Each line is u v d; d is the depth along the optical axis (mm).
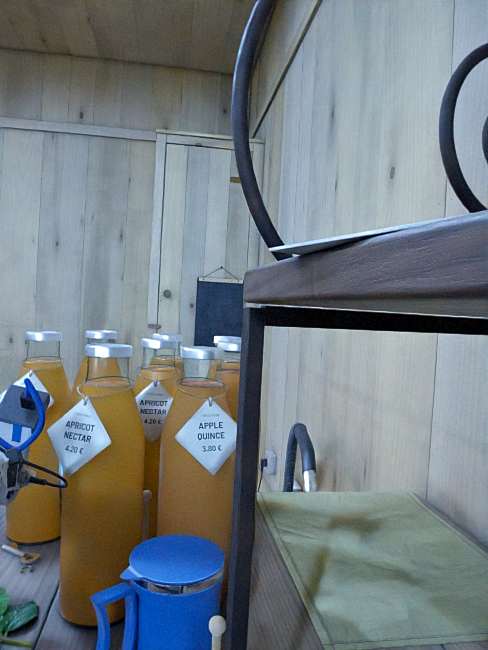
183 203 2694
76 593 467
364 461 1176
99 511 464
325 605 528
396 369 1036
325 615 510
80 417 467
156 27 2879
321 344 1559
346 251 141
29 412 409
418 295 110
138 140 3302
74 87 3226
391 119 1114
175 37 2974
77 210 3258
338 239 141
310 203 1764
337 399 1387
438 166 903
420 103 980
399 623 501
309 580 578
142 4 2672
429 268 105
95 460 461
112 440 467
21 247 3211
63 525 479
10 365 3226
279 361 2133
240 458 260
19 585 535
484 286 90
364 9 1309
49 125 3193
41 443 622
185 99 3341
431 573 608
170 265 2695
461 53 840
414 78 1009
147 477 599
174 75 3323
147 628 396
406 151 1034
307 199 1804
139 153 3307
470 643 474
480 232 91
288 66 2206
